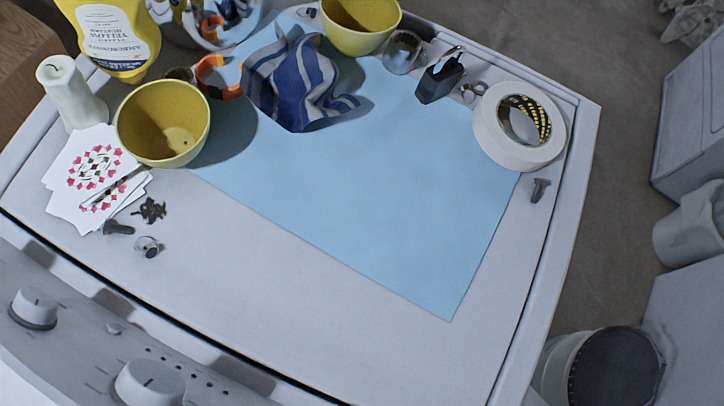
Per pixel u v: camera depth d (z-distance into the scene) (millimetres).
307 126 555
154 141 530
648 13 2166
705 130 1378
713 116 1349
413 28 660
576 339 1123
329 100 560
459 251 503
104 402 302
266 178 525
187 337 450
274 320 464
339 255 494
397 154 548
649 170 1725
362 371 447
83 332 385
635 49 2022
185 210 505
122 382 317
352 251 497
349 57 601
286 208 512
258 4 570
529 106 574
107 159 501
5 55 1243
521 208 531
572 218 530
